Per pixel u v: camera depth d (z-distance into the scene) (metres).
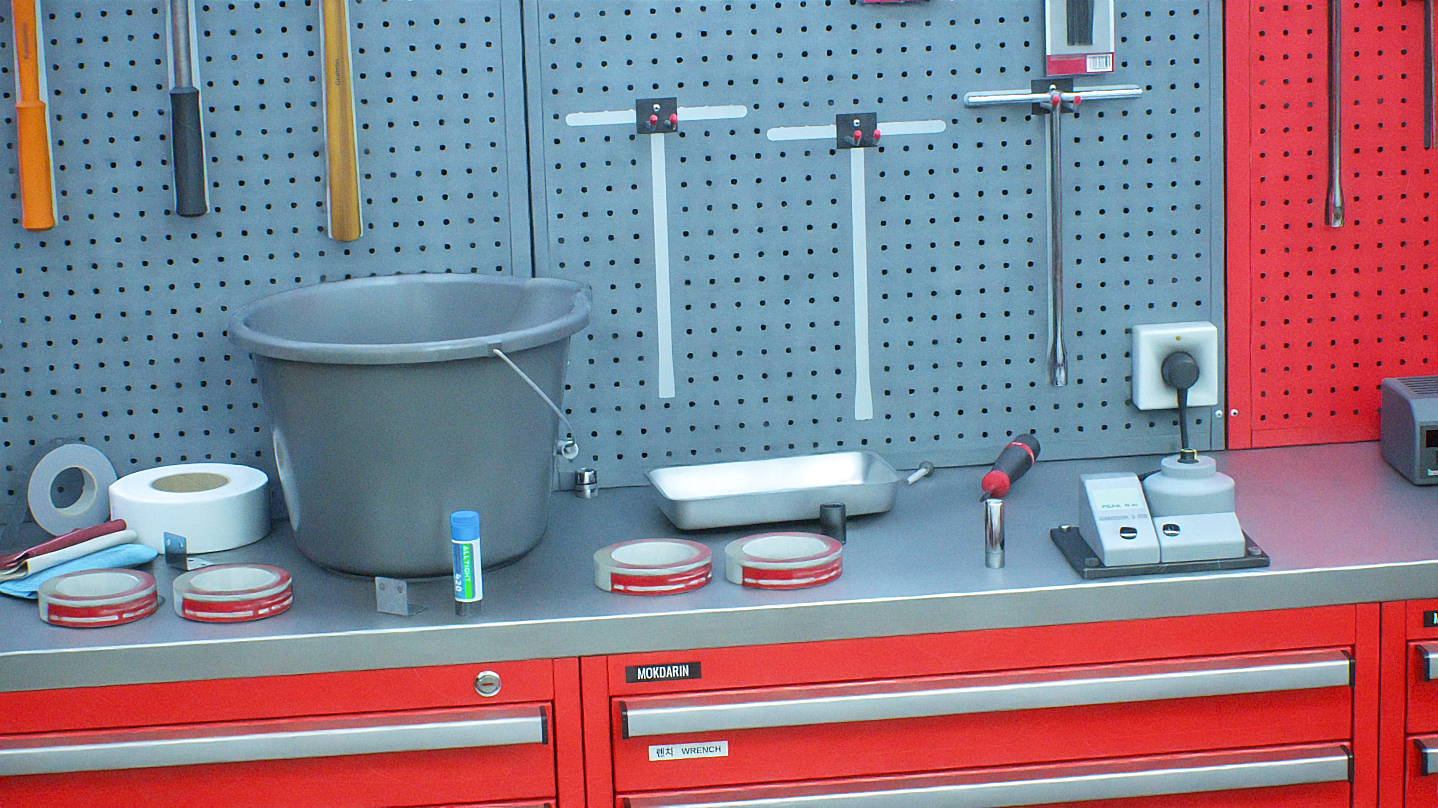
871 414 3.818
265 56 3.665
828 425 3.816
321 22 3.664
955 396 3.825
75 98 3.652
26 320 3.695
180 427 3.737
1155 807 3.463
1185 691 3.408
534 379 3.457
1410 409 3.692
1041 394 3.835
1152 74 3.774
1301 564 3.441
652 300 3.765
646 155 3.732
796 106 3.739
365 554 3.465
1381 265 3.848
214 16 3.651
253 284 3.714
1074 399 3.840
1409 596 3.443
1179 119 3.788
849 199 3.766
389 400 3.398
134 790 3.344
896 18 3.731
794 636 3.380
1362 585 3.435
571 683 3.370
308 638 3.328
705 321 3.777
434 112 3.697
